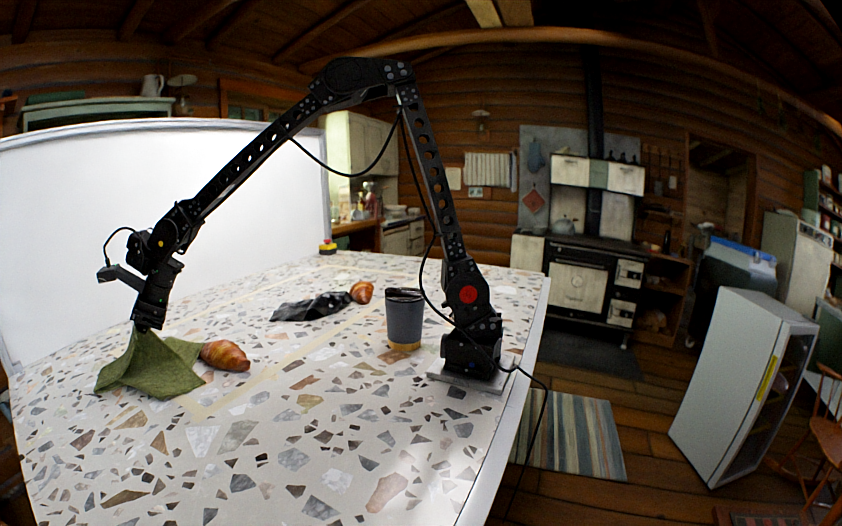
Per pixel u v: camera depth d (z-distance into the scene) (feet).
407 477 1.301
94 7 2.487
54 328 2.482
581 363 6.819
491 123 8.856
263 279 4.360
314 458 1.423
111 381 1.880
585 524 3.231
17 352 2.140
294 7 4.942
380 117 10.540
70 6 2.112
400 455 1.422
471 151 9.419
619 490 3.569
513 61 7.584
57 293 2.458
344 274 4.360
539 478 4.094
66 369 2.187
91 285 2.778
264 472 1.342
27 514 3.022
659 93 5.612
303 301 3.329
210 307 3.412
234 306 3.391
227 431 1.590
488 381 1.846
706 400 3.371
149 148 2.936
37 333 2.320
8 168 1.671
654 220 7.345
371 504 1.183
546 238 7.327
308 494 1.234
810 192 2.930
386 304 2.258
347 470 1.353
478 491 1.208
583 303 7.337
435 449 1.442
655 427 4.526
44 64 2.447
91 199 2.552
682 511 2.870
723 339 3.069
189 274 3.834
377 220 8.181
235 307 3.359
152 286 1.858
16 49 1.847
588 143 7.115
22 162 1.780
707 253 5.889
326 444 1.506
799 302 3.662
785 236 3.804
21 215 1.941
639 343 7.501
